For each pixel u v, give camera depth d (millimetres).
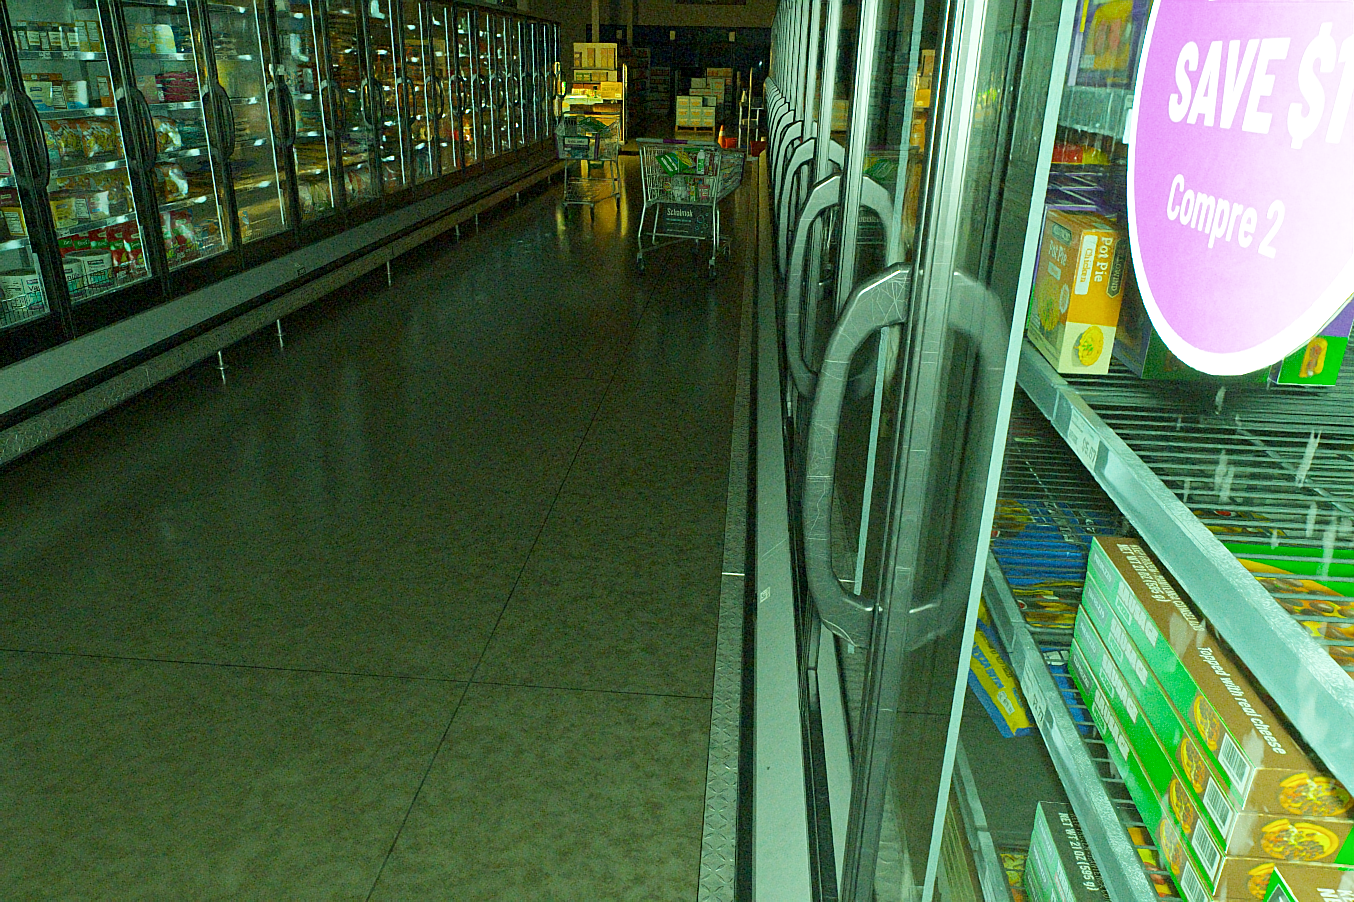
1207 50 338
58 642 2832
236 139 6044
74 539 3429
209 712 2547
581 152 10635
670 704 2619
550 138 14232
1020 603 530
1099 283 435
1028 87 566
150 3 4801
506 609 3053
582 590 3172
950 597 701
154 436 4359
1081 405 450
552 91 14200
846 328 875
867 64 1420
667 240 9410
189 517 3609
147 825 2171
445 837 2156
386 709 2574
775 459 3295
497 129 11344
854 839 1045
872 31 1378
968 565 652
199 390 4962
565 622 2989
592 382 5219
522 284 7446
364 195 7563
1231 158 317
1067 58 496
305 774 2335
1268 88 297
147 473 3976
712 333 6214
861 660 1157
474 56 10284
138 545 3397
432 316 6473
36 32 4405
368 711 2564
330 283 6585
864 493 1208
